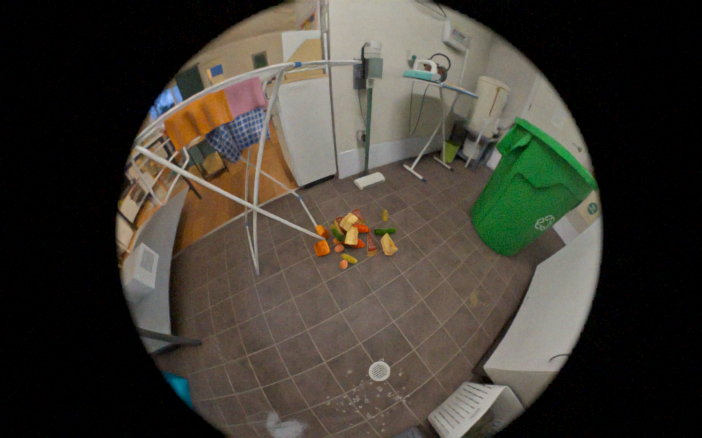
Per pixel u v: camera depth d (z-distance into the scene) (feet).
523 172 1.772
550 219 1.672
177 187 4.965
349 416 1.430
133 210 3.359
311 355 2.024
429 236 3.360
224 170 5.233
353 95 2.737
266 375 1.720
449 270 2.889
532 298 1.818
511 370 0.931
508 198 2.295
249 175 4.788
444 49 2.235
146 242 2.164
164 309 1.387
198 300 2.272
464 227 3.528
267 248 3.125
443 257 3.060
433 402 1.497
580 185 0.875
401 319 2.394
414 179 4.546
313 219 3.588
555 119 1.945
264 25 3.532
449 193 4.253
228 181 4.684
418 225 3.530
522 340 1.193
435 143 5.425
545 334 0.876
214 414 0.927
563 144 2.124
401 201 3.964
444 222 3.601
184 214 3.777
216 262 2.848
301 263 2.961
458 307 2.451
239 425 0.967
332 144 3.568
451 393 1.545
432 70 1.819
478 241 3.290
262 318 2.299
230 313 2.258
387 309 2.500
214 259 2.887
